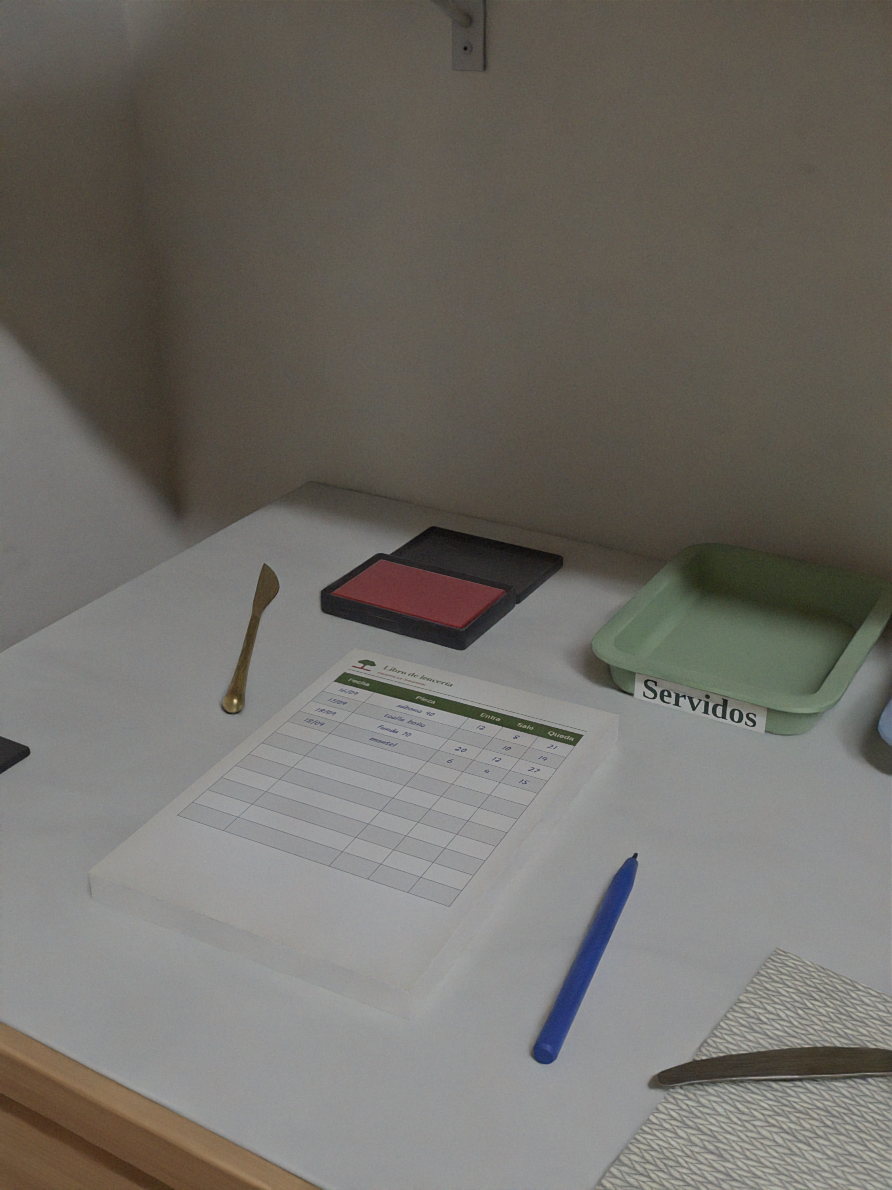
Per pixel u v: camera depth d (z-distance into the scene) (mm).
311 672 812
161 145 1039
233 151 1006
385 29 903
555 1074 526
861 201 789
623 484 948
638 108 836
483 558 949
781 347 849
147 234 1079
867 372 828
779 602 879
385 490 1061
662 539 949
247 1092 519
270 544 980
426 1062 532
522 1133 501
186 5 976
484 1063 532
